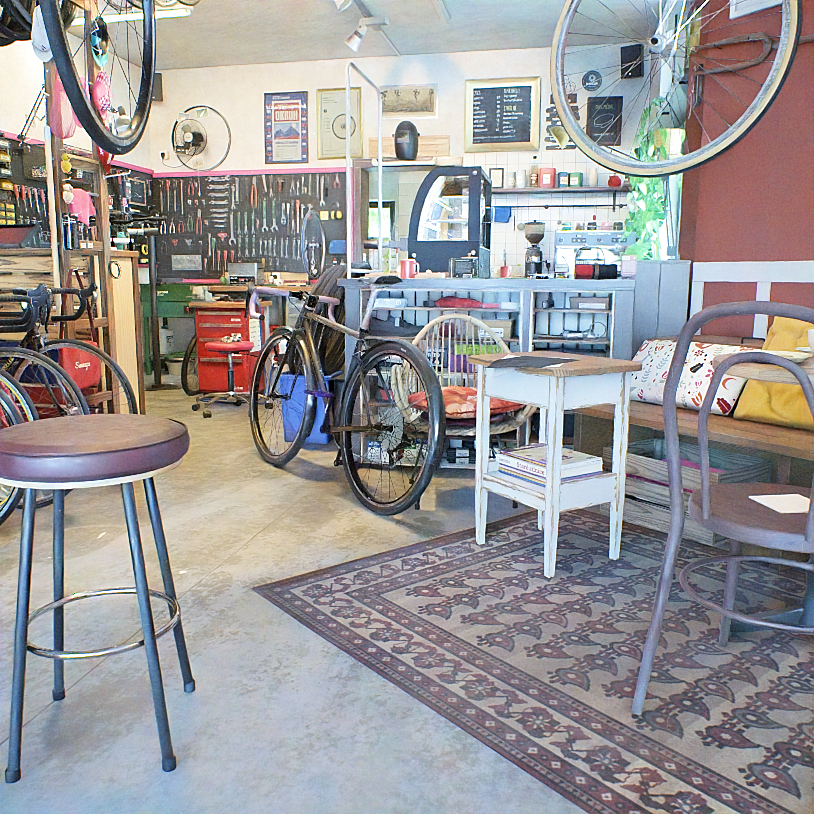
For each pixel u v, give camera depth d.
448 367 3.529
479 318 3.889
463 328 3.915
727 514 1.562
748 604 2.217
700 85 3.551
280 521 2.982
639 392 3.207
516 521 2.979
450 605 2.207
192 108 7.402
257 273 7.287
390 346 3.046
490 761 1.497
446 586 2.344
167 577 1.656
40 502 3.094
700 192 3.546
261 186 7.435
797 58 3.104
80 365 3.776
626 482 3.002
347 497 3.315
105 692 1.738
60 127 3.620
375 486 3.493
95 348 3.398
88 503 3.203
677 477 1.594
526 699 1.711
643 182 4.667
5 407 2.619
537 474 2.506
